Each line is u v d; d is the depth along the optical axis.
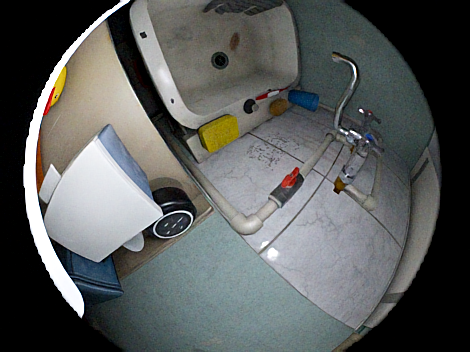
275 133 0.339
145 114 0.116
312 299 0.104
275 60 0.345
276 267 0.156
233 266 0.177
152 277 0.173
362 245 0.124
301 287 0.124
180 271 0.181
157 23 0.107
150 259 0.194
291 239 0.177
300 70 0.330
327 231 0.166
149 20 0.052
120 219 0.084
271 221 0.204
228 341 0.079
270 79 0.363
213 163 0.314
